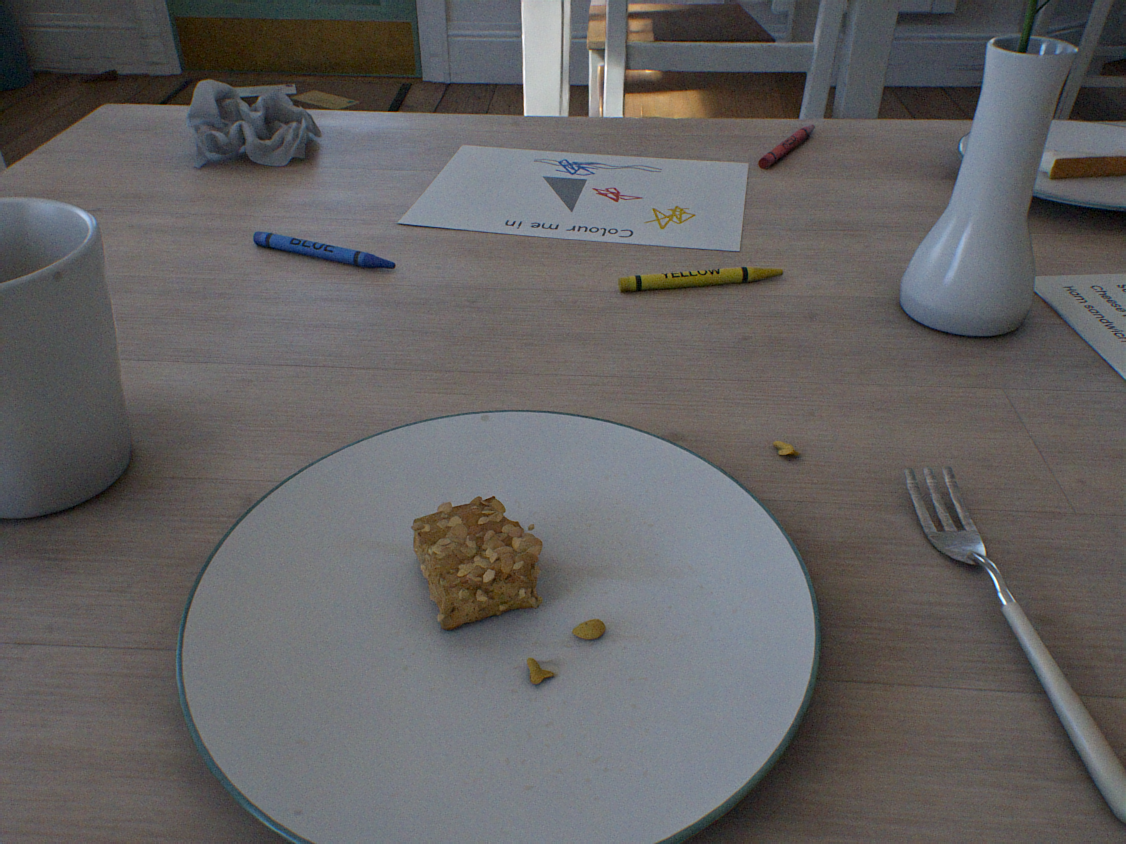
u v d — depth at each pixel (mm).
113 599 331
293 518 344
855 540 354
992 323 468
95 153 694
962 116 3160
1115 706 294
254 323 490
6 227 370
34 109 3223
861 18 1722
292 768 261
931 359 460
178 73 3570
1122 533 358
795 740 283
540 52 1774
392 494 361
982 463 393
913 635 317
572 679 292
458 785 261
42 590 335
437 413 423
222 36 3488
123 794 270
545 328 487
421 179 657
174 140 718
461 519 322
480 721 280
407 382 444
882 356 462
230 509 370
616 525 350
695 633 306
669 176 660
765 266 545
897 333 481
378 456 372
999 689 299
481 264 548
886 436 408
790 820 262
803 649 289
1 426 334
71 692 299
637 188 643
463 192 637
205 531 359
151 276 534
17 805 267
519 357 463
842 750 281
